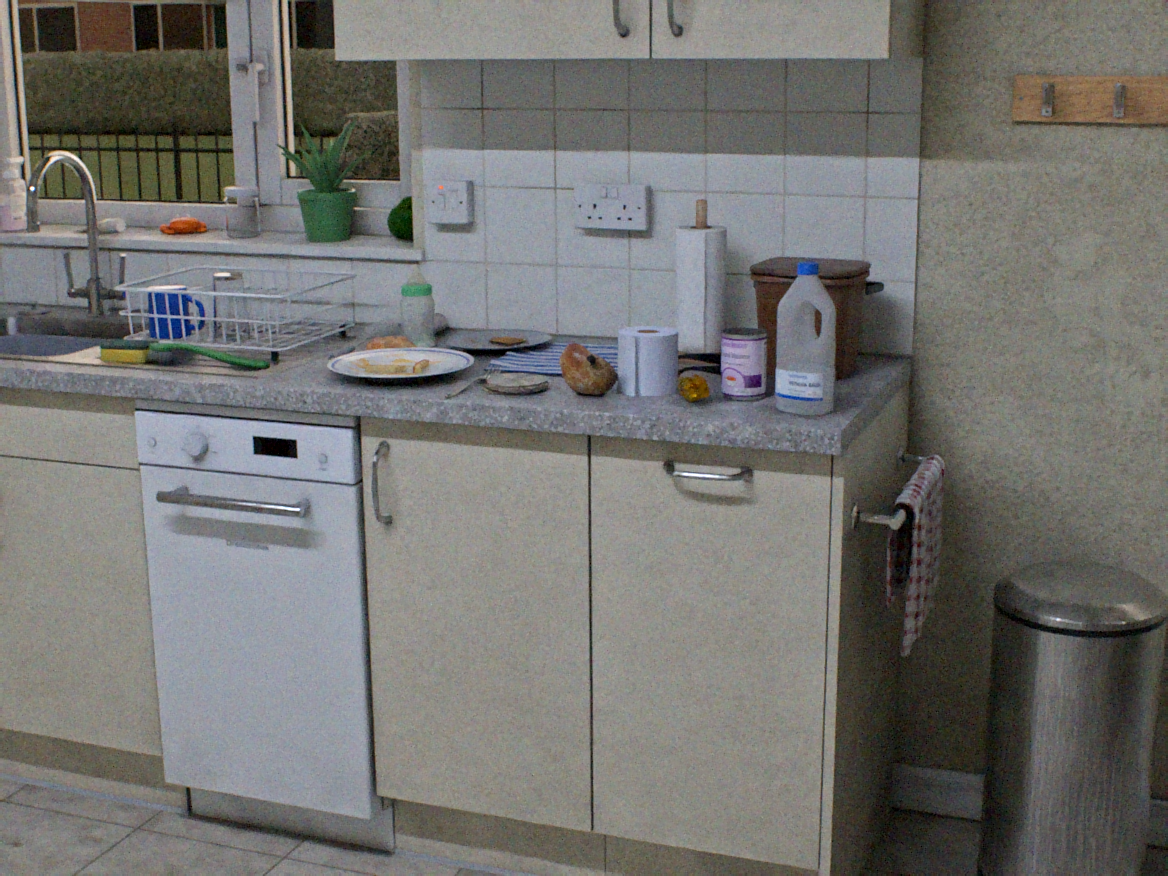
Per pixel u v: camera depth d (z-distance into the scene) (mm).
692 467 2610
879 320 3030
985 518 3051
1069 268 2893
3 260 3718
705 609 2659
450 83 3226
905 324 3014
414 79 3260
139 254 3581
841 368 2826
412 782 2943
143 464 2983
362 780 2965
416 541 2824
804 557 2577
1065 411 2953
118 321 3470
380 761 2958
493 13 2818
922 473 2804
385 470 2814
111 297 3508
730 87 3029
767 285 2816
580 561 2720
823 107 2976
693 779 2738
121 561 3065
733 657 2661
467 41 2847
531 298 3270
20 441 3087
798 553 2579
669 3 2659
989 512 3046
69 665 3171
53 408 3041
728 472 2590
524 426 2655
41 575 3144
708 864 2840
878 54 2603
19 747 3357
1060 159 2856
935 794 3197
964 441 3032
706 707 2699
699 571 2647
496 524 2760
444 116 3247
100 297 3515
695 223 3113
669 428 2566
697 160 3084
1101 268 2874
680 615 2677
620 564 2695
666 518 2646
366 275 3391
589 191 3139
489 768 2878
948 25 2872
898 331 3022
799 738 2652
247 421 2873
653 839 2792
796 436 2494
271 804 3160
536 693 2808
